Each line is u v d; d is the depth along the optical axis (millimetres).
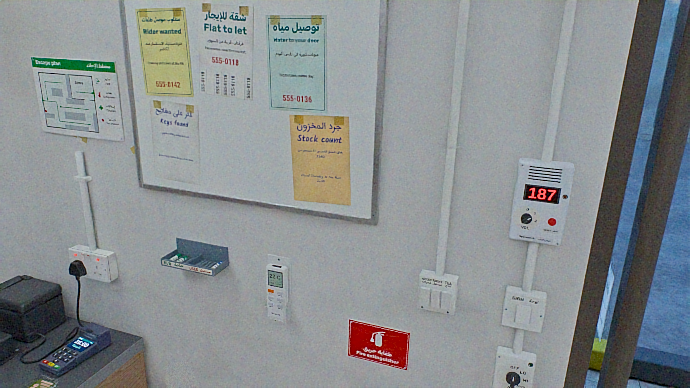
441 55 1037
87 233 1522
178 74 1256
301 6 1098
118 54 1319
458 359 1229
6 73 1479
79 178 1463
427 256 1179
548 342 1136
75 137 1457
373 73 1085
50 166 1527
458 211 1121
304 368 1409
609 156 1023
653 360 2787
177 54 1241
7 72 1476
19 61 1447
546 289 1102
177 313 1520
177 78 1261
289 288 1343
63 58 1384
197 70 1236
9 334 1459
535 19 958
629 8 901
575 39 944
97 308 1642
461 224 1127
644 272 1052
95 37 1329
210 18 1181
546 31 957
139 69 1295
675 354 2843
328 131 1159
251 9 1138
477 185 1089
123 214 1479
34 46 1411
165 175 1364
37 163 1543
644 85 966
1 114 1536
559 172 986
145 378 1620
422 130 1096
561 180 990
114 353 1491
